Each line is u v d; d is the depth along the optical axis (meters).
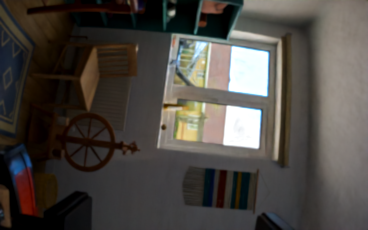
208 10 2.440
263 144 2.890
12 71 1.633
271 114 2.931
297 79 2.830
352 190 1.817
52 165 2.468
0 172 0.979
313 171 2.512
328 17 2.394
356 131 1.879
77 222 0.098
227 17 2.826
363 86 1.817
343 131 2.071
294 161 2.685
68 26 2.568
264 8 2.682
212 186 2.564
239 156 2.831
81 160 2.518
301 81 2.829
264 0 2.546
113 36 2.741
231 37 3.013
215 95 2.913
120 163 2.547
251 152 2.867
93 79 2.295
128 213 2.478
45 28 2.054
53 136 2.062
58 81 2.586
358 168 1.788
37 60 2.040
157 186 2.542
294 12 2.649
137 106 2.645
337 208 1.978
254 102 2.945
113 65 2.400
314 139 2.580
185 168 2.590
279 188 2.630
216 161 2.623
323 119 2.440
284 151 2.643
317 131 2.536
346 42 2.073
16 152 1.132
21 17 1.565
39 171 2.318
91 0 2.724
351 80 1.996
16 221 0.069
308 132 2.701
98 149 2.549
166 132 2.811
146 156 2.578
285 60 2.833
